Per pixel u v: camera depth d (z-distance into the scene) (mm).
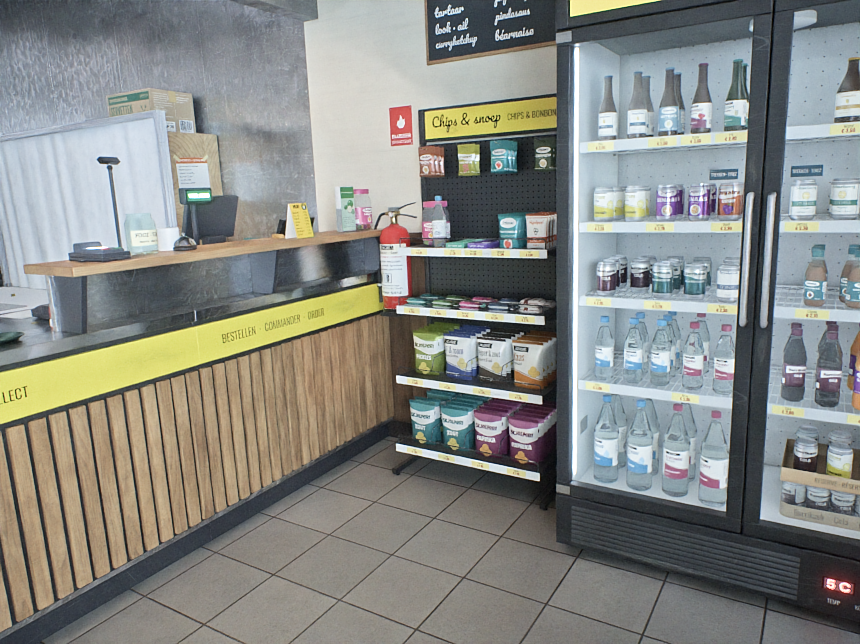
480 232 2923
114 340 2052
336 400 3002
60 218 3837
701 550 2038
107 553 2063
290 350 2716
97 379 1996
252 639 1925
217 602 2108
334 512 2675
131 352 2088
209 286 2484
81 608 2057
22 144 3908
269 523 2606
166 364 2204
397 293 3081
